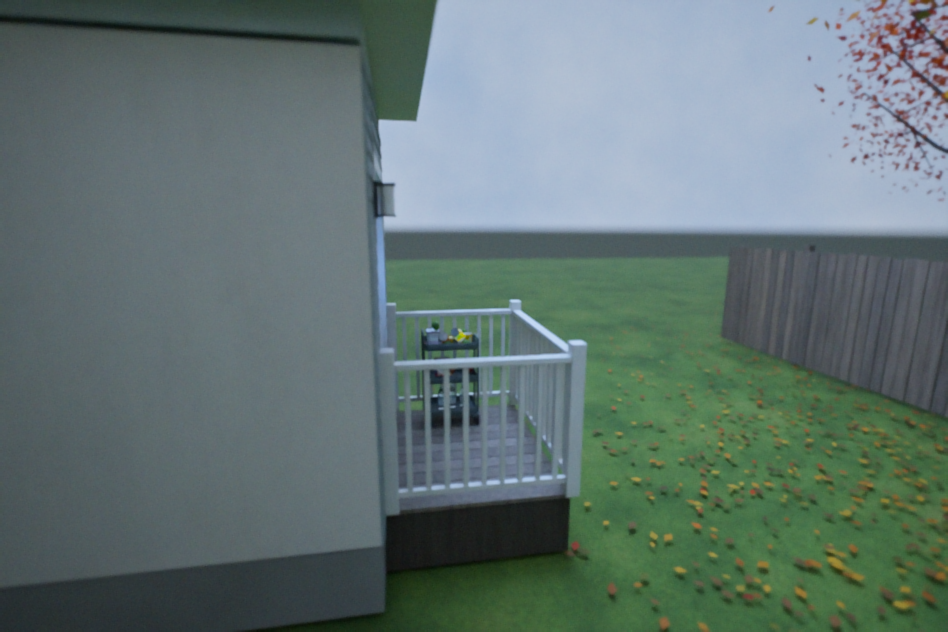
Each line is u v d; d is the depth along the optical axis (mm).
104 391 2197
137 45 1958
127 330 2163
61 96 1947
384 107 4053
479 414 4385
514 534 3095
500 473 2973
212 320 2217
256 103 2074
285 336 2289
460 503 2992
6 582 2289
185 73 2006
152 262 2126
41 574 2310
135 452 2274
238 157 2103
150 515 2345
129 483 2298
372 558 2600
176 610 2465
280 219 2182
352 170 2195
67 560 2319
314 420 2394
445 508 2972
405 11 2211
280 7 2019
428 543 3000
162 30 2016
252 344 2270
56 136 1971
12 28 1876
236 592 2502
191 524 2390
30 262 2044
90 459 2245
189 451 2317
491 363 2802
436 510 2964
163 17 1955
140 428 2257
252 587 2512
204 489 2366
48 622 2362
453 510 2986
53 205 2018
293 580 2545
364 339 2357
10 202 1989
